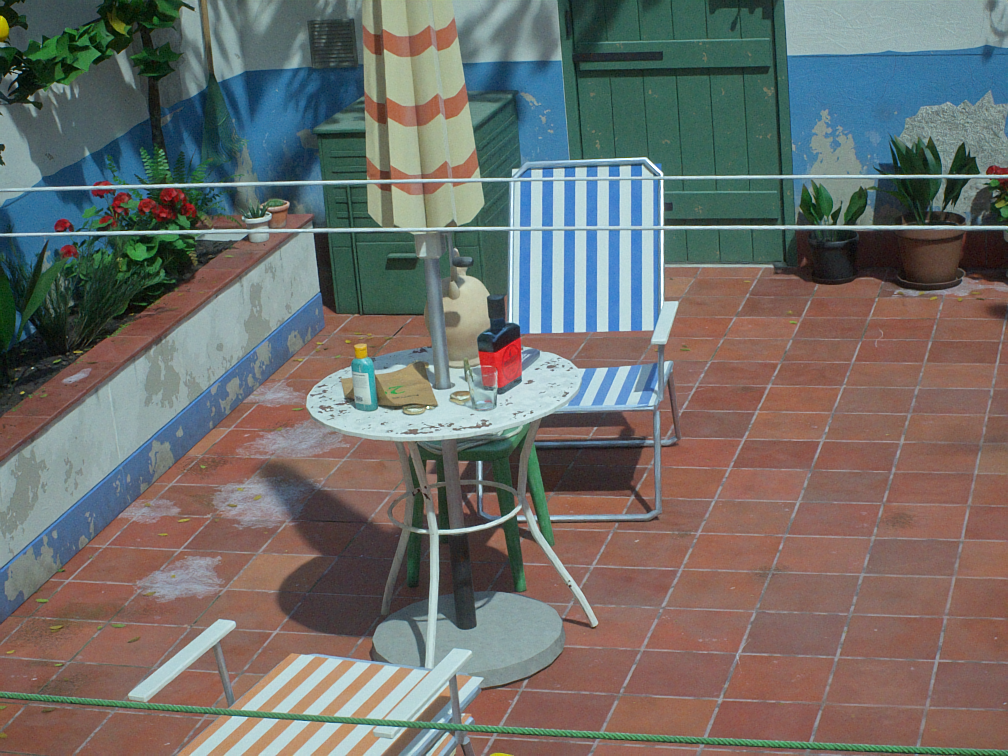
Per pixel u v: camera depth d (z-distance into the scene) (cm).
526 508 556.0
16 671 573.1
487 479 678.5
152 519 668.9
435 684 433.6
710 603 580.3
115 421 672.0
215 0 871.6
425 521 650.4
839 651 547.0
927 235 814.8
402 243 838.8
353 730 451.1
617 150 874.7
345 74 891.7
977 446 670.4
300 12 887.7
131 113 801.3
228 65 885.8
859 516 626.9
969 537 605.8
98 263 721.6
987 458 660.3
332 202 842.1
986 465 655.0
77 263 731.4
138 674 566.4
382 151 520.2
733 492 652.1
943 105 830.5
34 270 664.9
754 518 632.1
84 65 713.4
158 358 701.2
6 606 605.6
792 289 840.2
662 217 680.4
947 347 761.1
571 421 721.4
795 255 867.3
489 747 515.1
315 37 888.6
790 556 604.5
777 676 536.9
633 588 593.5
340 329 838.5
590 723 522.1
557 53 864.9
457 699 446.1
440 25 510.4
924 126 835.2
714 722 517.2
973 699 515.8
